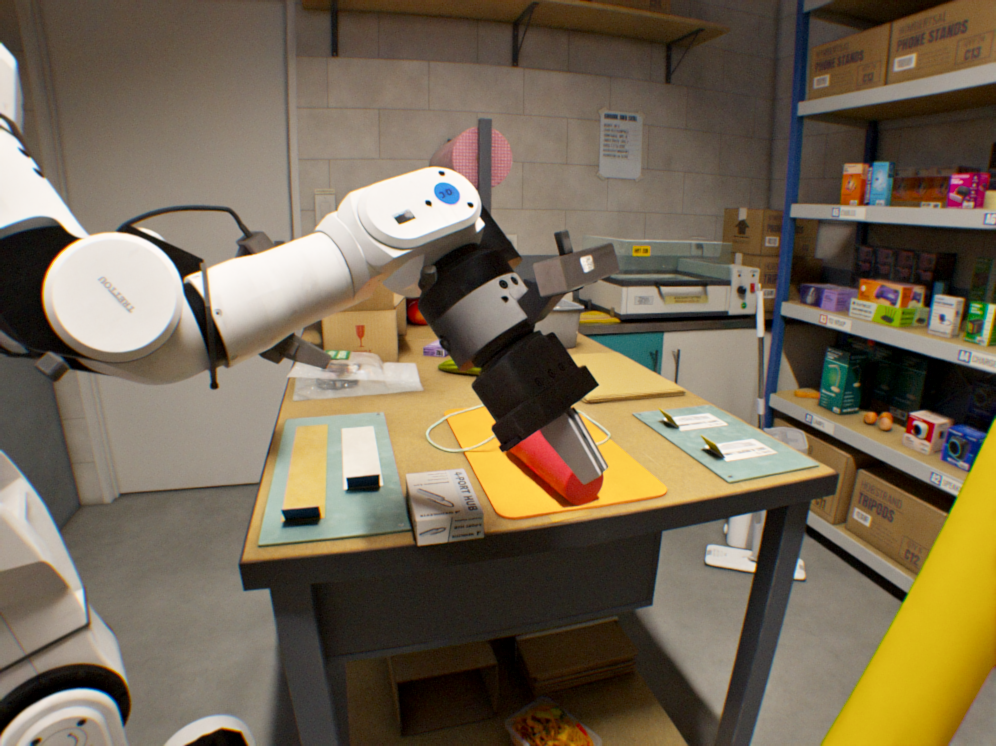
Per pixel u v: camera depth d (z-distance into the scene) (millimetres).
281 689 1374
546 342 491
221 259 2217
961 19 1367
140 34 1911
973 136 1732
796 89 1948
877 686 131
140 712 1262
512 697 1171
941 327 1572
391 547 574
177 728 1227
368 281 433
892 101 1721
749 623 841
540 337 481
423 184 454
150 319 317
